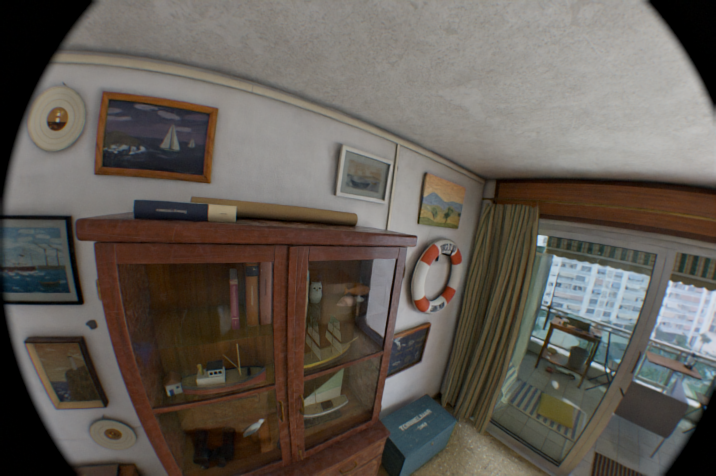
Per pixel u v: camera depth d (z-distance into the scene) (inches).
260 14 15.16
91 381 19.40
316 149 35.79
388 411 66.06
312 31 17.87
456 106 29.79
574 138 29.54
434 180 53.81
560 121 26.19
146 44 15.89
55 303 16.13
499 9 12.36
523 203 60.56
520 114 27.73
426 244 58.70
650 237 35.11
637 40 9.14
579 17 10.16
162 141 22.26
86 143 16.62
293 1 13.97
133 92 18.65
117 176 20.02
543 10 11.00
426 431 55.16
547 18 11.57
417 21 15.62
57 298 16.48
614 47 11.10
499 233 65.16
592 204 42.93
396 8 14.45
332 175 38.60
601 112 20.54
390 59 21.64
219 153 27.31
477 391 67.82
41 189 13.83
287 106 31.29
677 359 59.14
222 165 27.92
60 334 16.87
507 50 16.66
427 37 17.44
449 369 77.12
